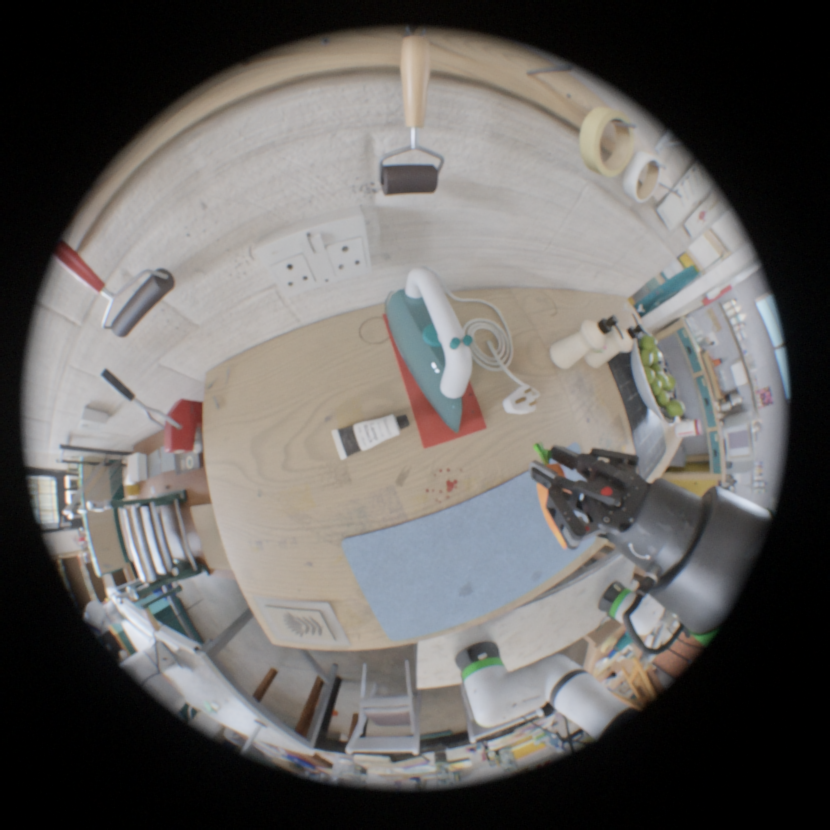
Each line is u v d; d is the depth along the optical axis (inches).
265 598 9.10
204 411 12.68
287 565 10.18
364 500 11.66
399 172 4.26
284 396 13.14
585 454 6.05
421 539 10.96
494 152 4.09
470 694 5.75
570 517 4.24
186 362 11.26
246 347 14.00
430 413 12.89
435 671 10.70
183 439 11.90
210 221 3.92
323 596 9.70
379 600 9.71
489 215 8.38
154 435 17.53
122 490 16.33
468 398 13.18
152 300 3.81
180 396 14.75
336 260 8.48
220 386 13.26
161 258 3.56
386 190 4.96
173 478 16.30
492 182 5.96
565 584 14.25
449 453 12.46
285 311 12.38
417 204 7.41
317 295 12.29
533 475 7.14
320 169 4.23
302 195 5.20
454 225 9.13
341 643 8.40
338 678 24.88
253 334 13.03
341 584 10.07
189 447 12.46
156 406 13.27
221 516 10.65
